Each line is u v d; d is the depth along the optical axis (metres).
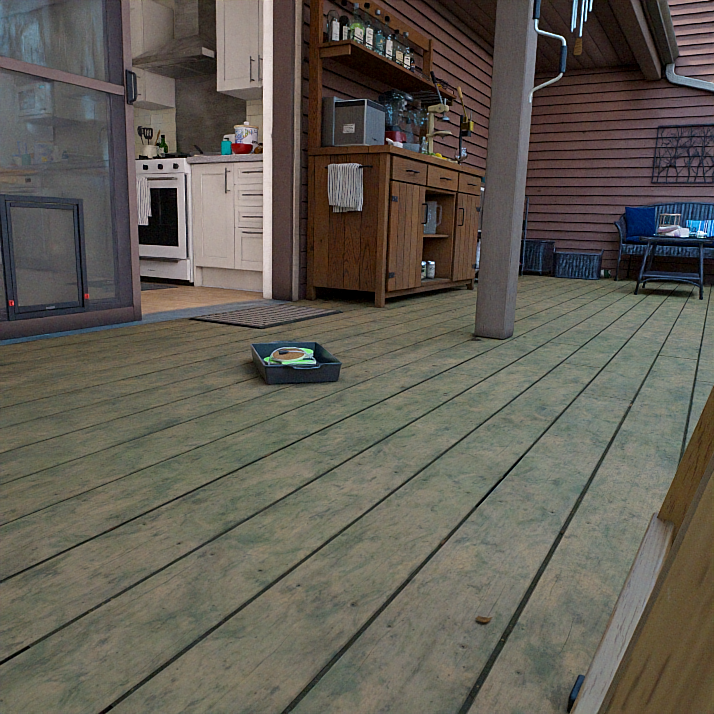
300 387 1.760
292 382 1.795
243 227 4.219
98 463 1.162
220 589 0.774
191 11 4.501
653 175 6.588
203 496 1.037
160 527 0.926
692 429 1.482
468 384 1.856
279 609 0.737
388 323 3.004
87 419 1.416
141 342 2.339
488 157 2.540
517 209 2.556
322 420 1.464
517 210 2.557
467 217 4.542
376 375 1.933
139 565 0.821
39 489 1.041
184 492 1.050
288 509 1.001
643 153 6.605
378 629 0.705
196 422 1.421
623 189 6.769
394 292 3.732
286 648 0.669
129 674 0.621
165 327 2.686
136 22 4.672
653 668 0.107
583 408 1.635
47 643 0.662
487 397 1.718
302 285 3.871
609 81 6.651
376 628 0.707
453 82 5.447
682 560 0.104
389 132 3.849
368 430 1.404
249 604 0.745
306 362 1.877
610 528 0.968
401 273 3.713
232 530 0.925
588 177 6.938
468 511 1.015
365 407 1.584
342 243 3.648
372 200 3.499
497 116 2.493
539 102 7.064
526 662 0.658
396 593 0.783
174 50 4.384
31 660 0.635
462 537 0.925
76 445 1.251
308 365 1.773
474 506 1.037
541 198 7.237
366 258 3.581
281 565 0.834
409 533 0.933
